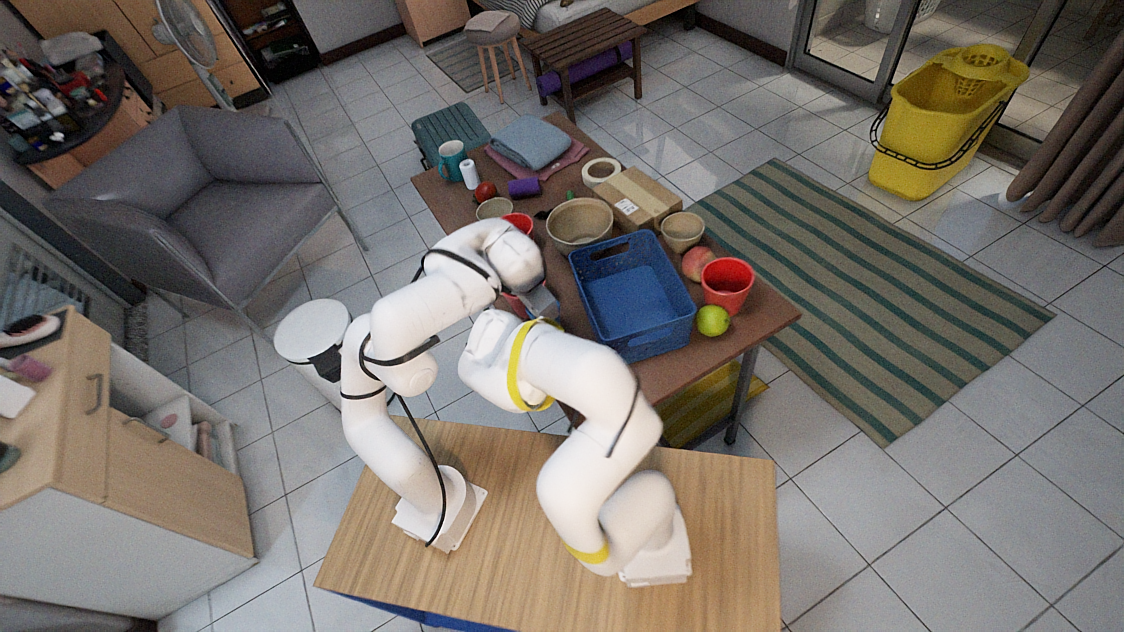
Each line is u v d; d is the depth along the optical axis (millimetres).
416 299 692
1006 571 1383
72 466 1190
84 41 2728
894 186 2233
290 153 2108
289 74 3917
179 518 1435
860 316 1919
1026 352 1740
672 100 2976
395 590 978
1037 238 2010
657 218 1254
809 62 2874
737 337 1087
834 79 2789
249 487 1892
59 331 1400
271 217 2112
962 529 1458
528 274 813
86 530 1257
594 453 569
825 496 1567
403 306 680
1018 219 2079
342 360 813
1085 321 1774
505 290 839
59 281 2240
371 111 3454
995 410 1641
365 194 2890
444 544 978
